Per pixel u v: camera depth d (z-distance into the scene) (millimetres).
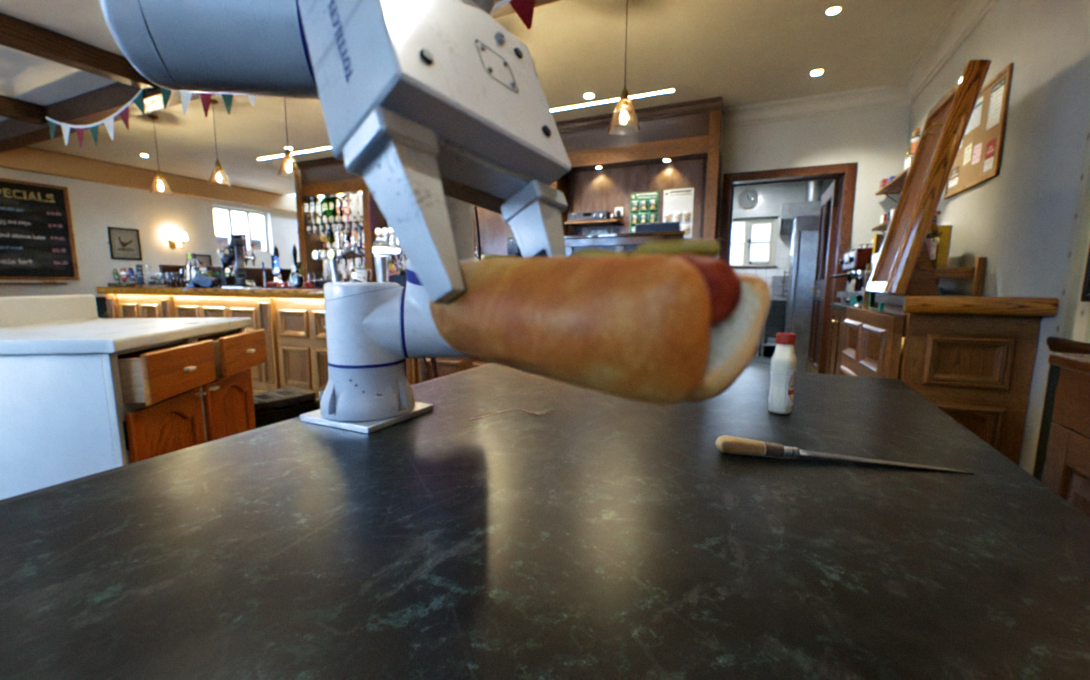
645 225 2656
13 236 5638
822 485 693
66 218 6056
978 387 1986
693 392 132
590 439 895
